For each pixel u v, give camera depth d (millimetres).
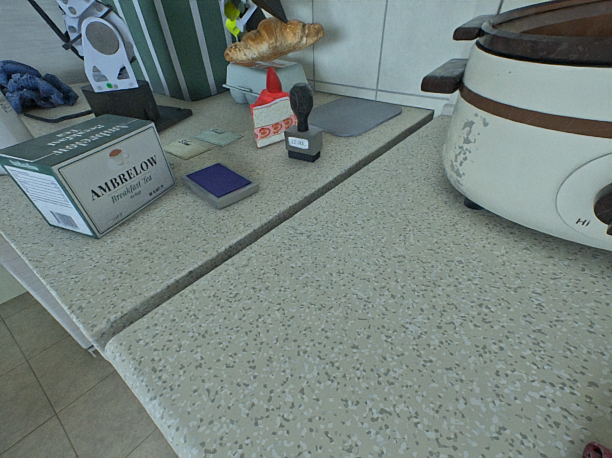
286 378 210
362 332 233
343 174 431
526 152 261
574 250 286
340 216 346
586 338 223
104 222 341
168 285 285
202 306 261
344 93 668
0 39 759
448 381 204
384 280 271
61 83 704
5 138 445
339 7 592
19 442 1078
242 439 185
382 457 175
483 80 280
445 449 177
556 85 233
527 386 201
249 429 189
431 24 513
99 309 266
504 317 237
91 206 325
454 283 264
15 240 346
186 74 669
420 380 205
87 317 261
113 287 284
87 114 612
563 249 287
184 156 486
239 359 223
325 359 219
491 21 310
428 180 392
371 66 603
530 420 187
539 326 231
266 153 483
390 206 355
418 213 341
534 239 299
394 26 547
